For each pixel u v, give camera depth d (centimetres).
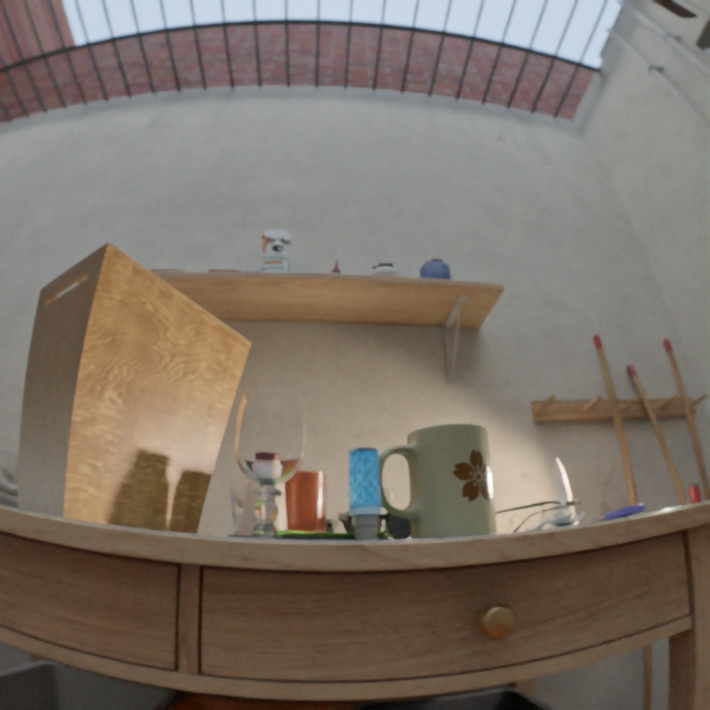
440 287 96.4
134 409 45.5
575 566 33.5
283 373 103.6
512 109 179.1
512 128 169.3
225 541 29.3
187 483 51.7
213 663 27.5
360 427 99.0
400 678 28.9
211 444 57.1
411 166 146.2
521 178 150.6
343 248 124.0
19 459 42.0
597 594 32.3
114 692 57.4
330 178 138.9
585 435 102.8
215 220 125.7
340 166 142.6
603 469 98.7
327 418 99.3
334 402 101.3
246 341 67.7
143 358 47.7
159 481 47.4
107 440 41.3
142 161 138.6
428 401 103.6
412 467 43.7
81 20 117.9
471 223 134.6
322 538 36.6
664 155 121.3
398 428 99.7
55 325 44.9
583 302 123.9
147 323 48.8
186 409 53.6
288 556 29.3
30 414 42.8
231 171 137.5
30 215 123.2
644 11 108.4
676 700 28.4
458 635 30.3
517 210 140.8
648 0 103.4
